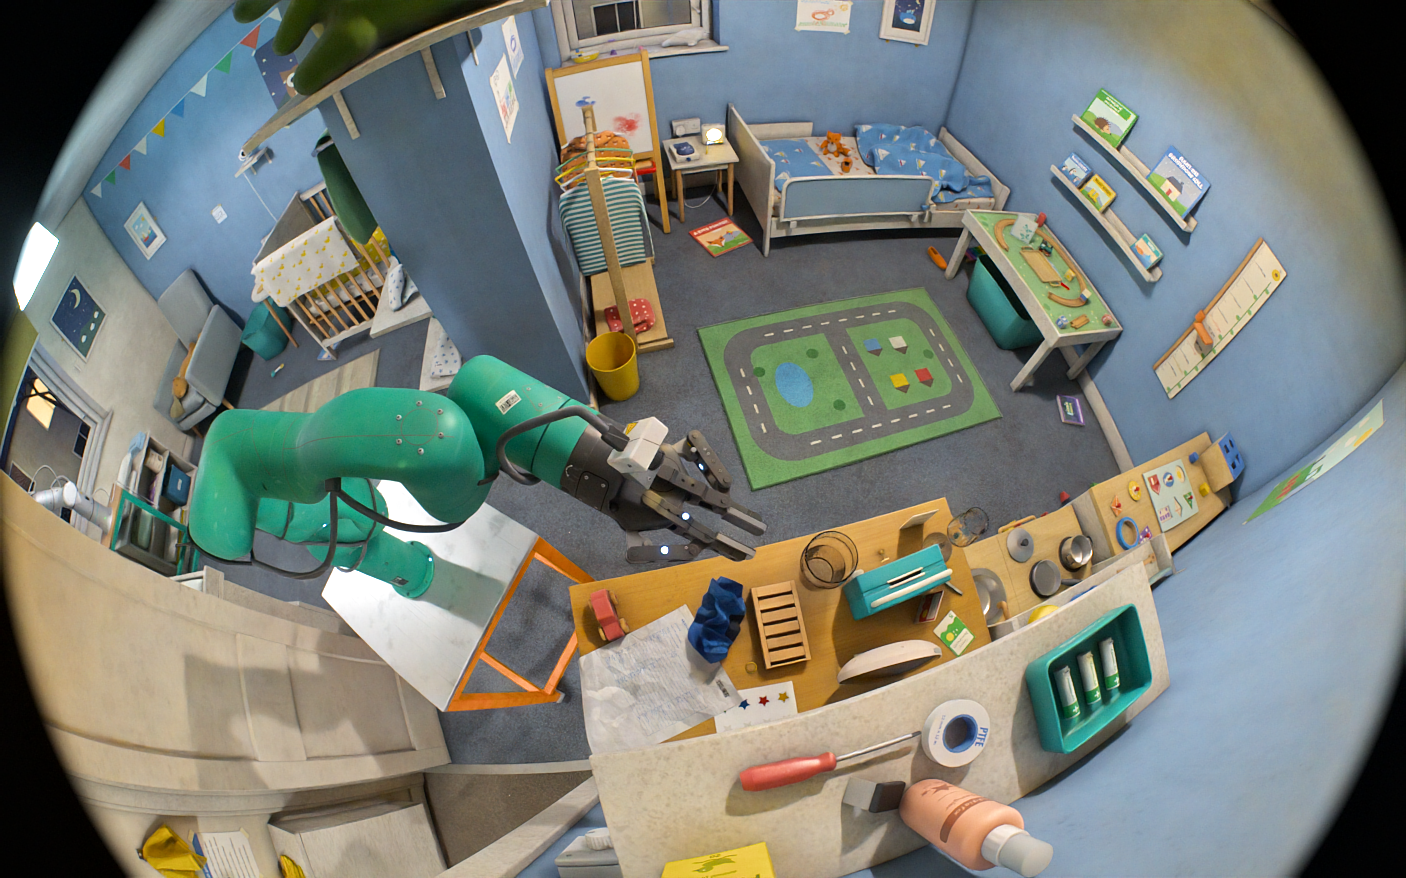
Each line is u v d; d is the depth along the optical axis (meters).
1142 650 0.279
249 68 0.785
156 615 0.392
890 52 1.851
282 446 0.292
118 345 1.084
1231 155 0.601
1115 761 0.226
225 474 0.267
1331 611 0.100
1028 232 1.747
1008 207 2.124
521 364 1.544
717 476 0.426
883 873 0.238
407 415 0.297
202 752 0.363
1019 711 0.300
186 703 0.386
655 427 0.335
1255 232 0.654
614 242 1.493
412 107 0.657
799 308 2.160
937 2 1.490
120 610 0.283
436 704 0.747
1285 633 0.158
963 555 0.894
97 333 0.825
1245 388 0.929
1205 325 1.075
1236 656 0.215
